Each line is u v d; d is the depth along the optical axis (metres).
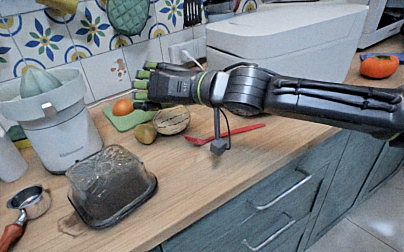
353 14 0.461
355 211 1.223
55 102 0.397
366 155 0.809
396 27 0.822
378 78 0.626
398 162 1.154
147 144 0.546
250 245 0.647
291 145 0.461
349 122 0.294
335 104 0.294
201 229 0.451
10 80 0.664
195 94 0.391
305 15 0.488
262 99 0.337
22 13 0.608
